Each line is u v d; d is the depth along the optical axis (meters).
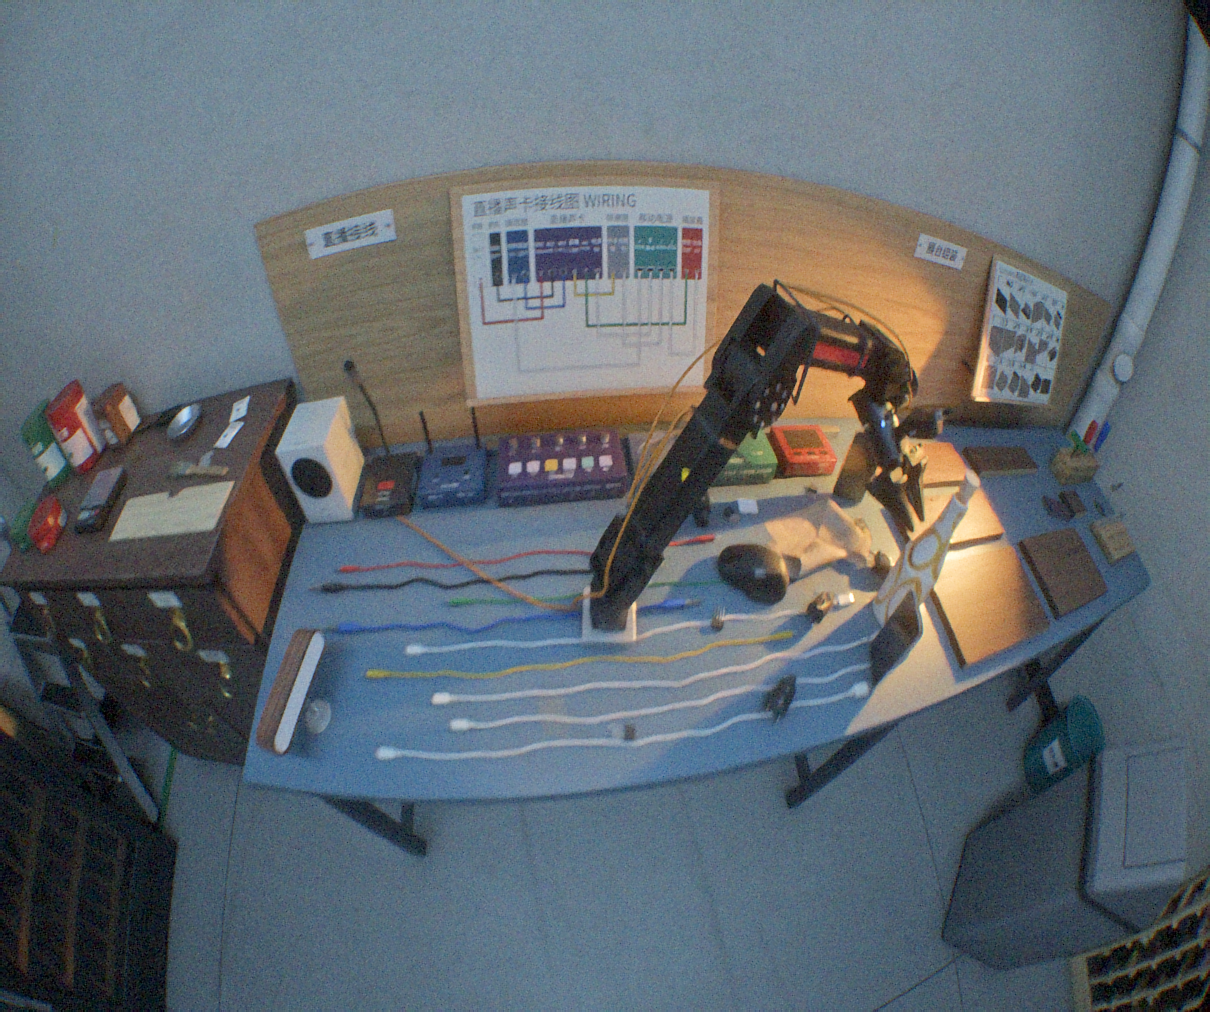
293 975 0.880
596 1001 0.938
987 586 0.719
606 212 0.692
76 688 0.796
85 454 0.660
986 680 0.624
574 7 0.498
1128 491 0.878
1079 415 1.029
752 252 0.765
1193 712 0.495
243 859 1.059
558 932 1.053
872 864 1.095
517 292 0.735
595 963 1.002
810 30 0.509
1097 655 1.012
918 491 0.604
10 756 0.420
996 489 0.910
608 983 0.968
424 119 0.583
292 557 0.830
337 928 0.996
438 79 0.545
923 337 0.891
